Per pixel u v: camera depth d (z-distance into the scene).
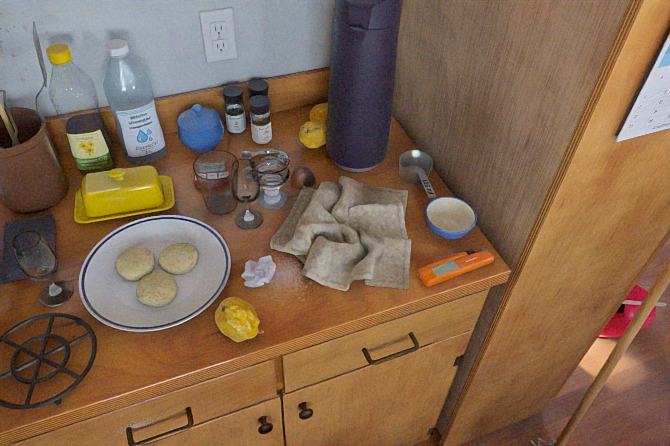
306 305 0.961
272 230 1.079
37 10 1.009
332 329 0.935
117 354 0.883
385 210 1.086
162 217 1.062
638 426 1.781
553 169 0.887
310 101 1.360
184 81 1.216
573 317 1.312
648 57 0.740
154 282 0.950
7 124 1.049
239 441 1.134
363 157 1.160
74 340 0.881
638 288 2.091
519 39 0.886
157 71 1.177
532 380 1.534
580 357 1.551
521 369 1.434
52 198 1.087
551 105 0.855
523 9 0.860
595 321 1.389
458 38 1.047
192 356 0.886
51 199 1.087
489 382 1.411
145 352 0.888
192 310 0.924
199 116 1.187
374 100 1.064
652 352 1.971
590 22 0.745
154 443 1.005
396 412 1.354
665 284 1.142
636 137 0.866
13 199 1.054
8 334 0.886
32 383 0.829
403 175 1.177
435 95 1.180
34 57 1.064
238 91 1.214
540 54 0.850
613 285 1.265
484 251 1.036
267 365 0.961
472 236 1.087
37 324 0.916
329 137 1.170
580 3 0.753
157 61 1.161
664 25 0.707
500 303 1.142
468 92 1.060
